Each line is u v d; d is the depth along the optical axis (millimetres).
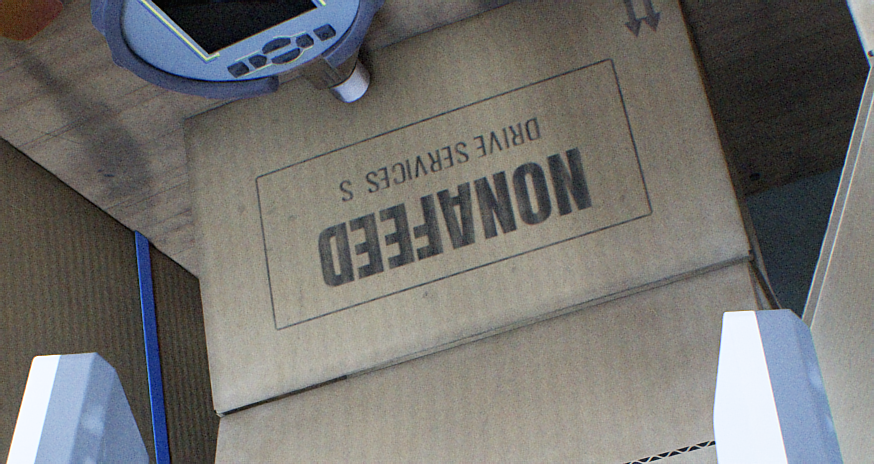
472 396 631
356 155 704
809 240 889
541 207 661
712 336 598
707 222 630
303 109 723
